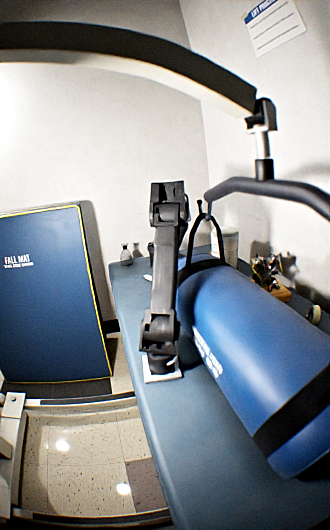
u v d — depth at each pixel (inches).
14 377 33.12
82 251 34.21
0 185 40.24
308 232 22.21
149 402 13.10
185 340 19.76
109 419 26.45
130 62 9.10
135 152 43.78
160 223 19.68
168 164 45.39
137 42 8.67
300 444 3.78
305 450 3.28
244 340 11.59
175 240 18.76
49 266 33.51
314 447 3.04
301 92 18.62
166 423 10.92
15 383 33.22
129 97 41.34
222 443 8.19
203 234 49.92
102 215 45.09
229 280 18.42
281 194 10.28
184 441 9.11
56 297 33.89
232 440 8.18
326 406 4.49
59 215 33.39
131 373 17.01
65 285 34.04
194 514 3.08
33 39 7.77
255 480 4.32
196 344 16.01
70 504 9.45
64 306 34.16
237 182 14.36
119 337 48.61
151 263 31.51
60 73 37.91
